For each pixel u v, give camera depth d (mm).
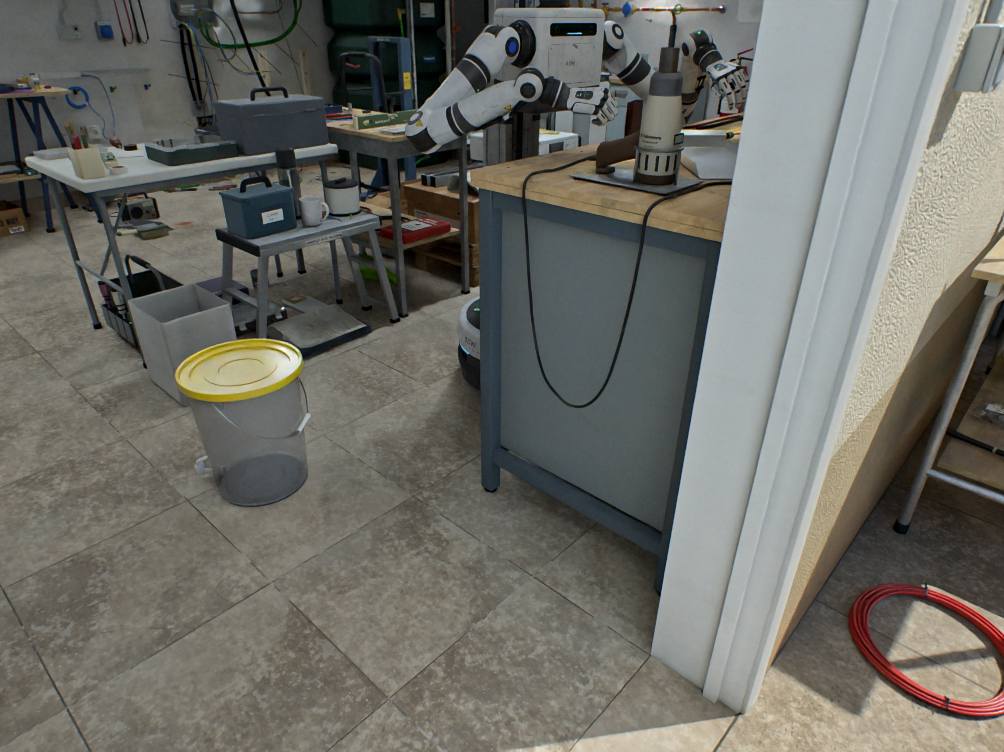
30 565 1639
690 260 1237
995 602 1548
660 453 1453
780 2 813
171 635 1457
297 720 1283
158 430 2170
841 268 874
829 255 867
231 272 2529
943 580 1607
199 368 1768
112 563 1646
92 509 1824
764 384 1010
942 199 1075
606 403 1511
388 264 3612
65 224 2643
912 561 1663
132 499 1862
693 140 1718
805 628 1480
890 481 1936
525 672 1378
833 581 1603
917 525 1780
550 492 1707
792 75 833
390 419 2234
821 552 1396
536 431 1713
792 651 1426
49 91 3839
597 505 1618
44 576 1607
